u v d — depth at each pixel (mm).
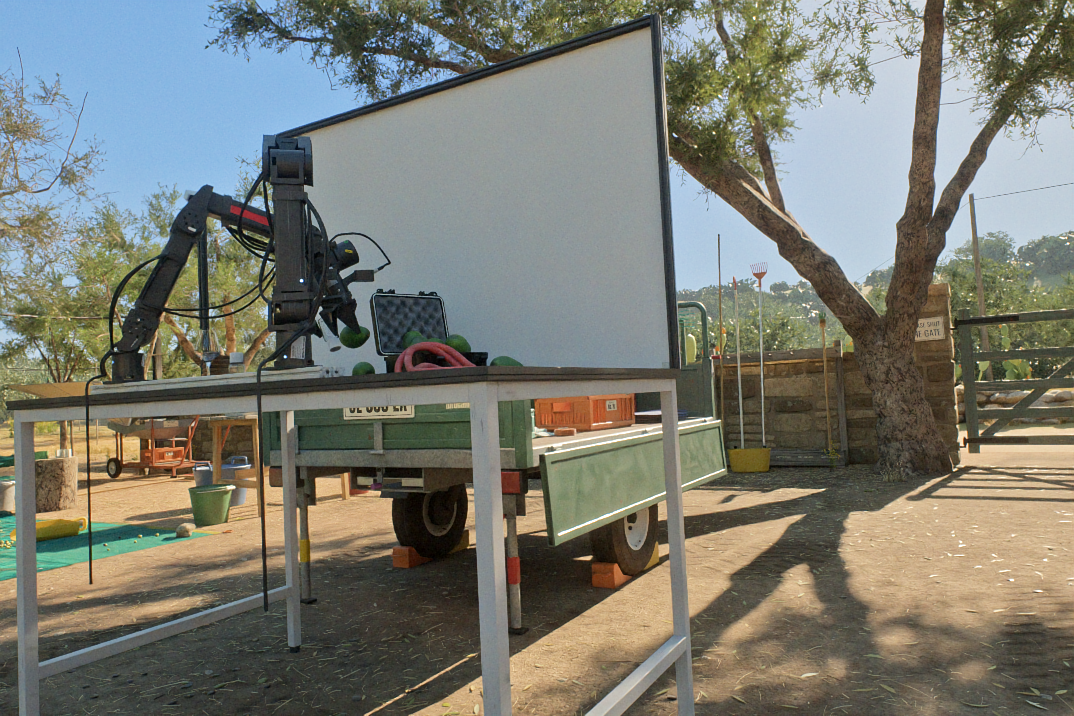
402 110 2236
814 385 7087
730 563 3301
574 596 2891
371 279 1772
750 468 6615
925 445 5925
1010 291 28607
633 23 1842
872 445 6817
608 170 1888
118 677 2246
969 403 6475
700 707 1837
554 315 1961
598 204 1901
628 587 2983
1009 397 11502
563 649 2299
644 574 3180
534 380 1196
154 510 6022
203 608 2975
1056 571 2906
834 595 2734
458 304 2121
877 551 3394
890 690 1877
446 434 2546
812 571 3094
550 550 3757
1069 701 1772
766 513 4520
